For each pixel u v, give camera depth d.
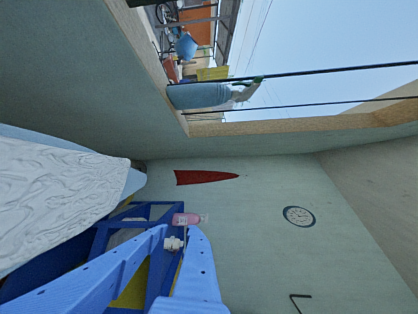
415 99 0.384
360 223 0.838
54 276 0.616
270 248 0.812
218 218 0.940
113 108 0.263
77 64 0.155
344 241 0.795
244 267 0.774
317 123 0.484
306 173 1.066
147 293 0.437
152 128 0.388
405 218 0.646
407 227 0.643
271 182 1.053
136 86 0.198
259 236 0.854
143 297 0.503
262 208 0.949
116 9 0.114
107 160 0.305
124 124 0.350
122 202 0.847
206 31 6.700
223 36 4.608
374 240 0.784
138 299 0.495
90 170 0.258
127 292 0.526
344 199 0.928
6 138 0.154
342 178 0.928
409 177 0.616
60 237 0.194
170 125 0.368
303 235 0.833
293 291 0.698
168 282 0.558
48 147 0.194
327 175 1.039
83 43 0.131
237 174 1.124
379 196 0.736
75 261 0.714
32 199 0.169
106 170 0.299
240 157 1.220
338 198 0.935
